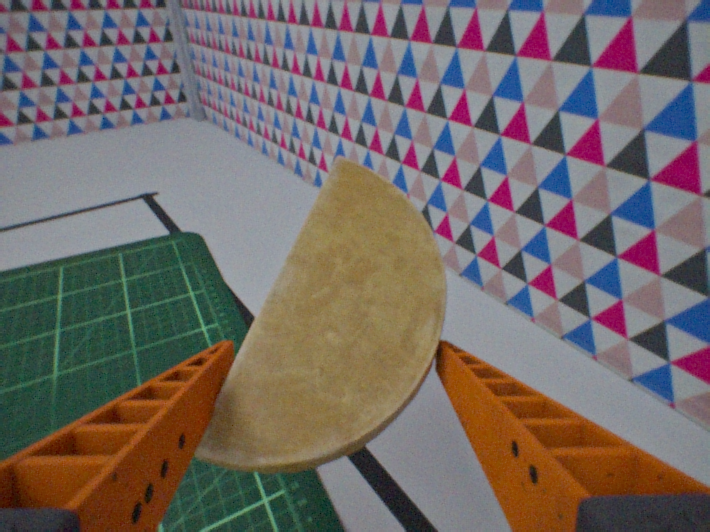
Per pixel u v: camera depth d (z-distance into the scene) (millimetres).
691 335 248
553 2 247
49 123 709
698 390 255
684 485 77
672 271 244
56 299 357
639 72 224
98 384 282
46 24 650
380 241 175
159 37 744
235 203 517
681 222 232
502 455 104
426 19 323
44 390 278
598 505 70
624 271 267
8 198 527
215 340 317
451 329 332
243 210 502
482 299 363
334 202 183
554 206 290
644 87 225
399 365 153
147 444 92
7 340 316
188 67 780
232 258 415
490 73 295
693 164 219
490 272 359
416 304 163
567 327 315
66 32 668
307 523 210
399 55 358
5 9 617
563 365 301
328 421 143
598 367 299
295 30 471
